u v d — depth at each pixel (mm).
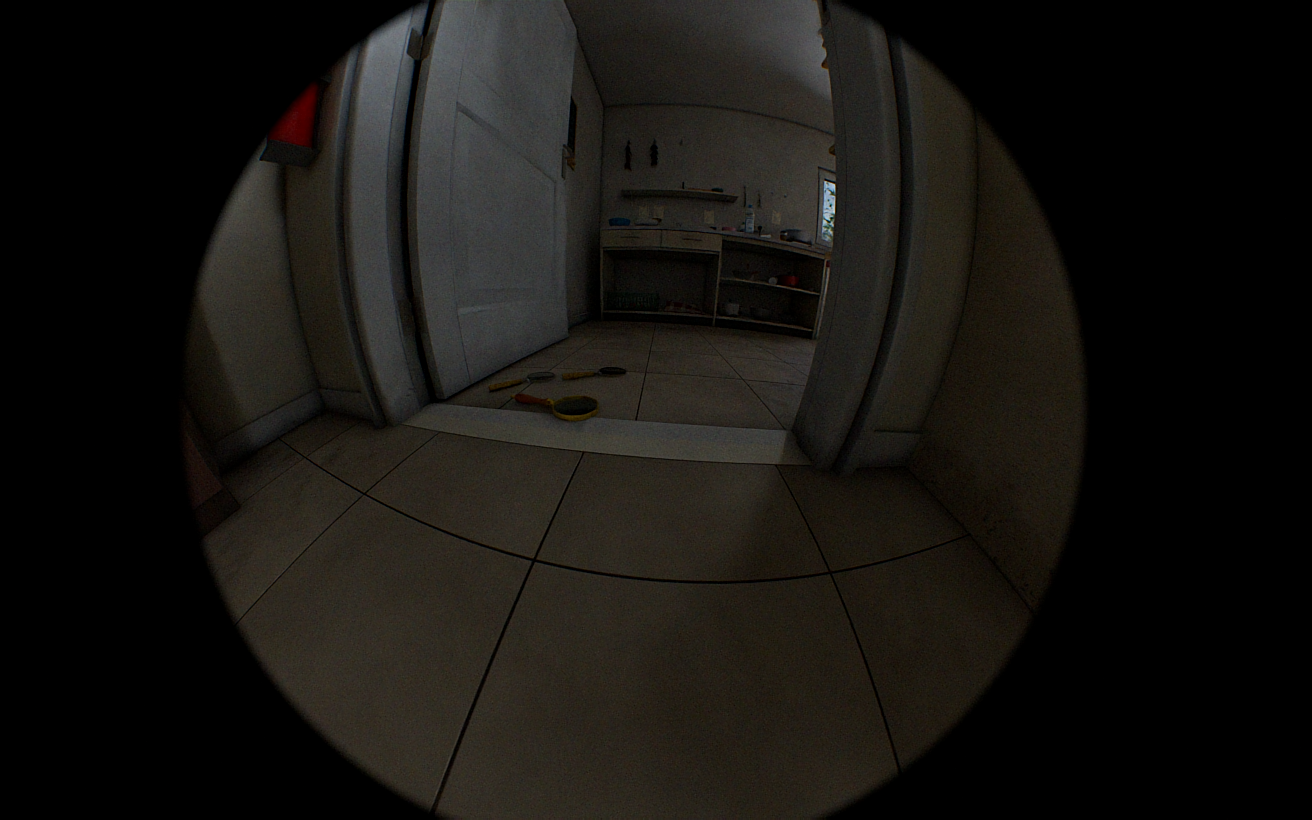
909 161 122
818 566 202
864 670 94
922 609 116
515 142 555
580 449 408
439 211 406
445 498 280
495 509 277
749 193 1915
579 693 113
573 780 55
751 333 1922
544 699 105
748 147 1667
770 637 147
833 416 323
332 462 290
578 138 1291
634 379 736
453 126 321
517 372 786
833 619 146
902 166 135
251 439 225
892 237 184
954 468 220
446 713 75
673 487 332
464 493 294
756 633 153
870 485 305
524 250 816
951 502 213
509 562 215
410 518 237
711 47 748
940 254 179
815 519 263
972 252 154
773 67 799
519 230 753
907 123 95
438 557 201
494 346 747
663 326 1943
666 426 486
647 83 1241
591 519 278
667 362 923
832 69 132
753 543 243
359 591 133
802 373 891
